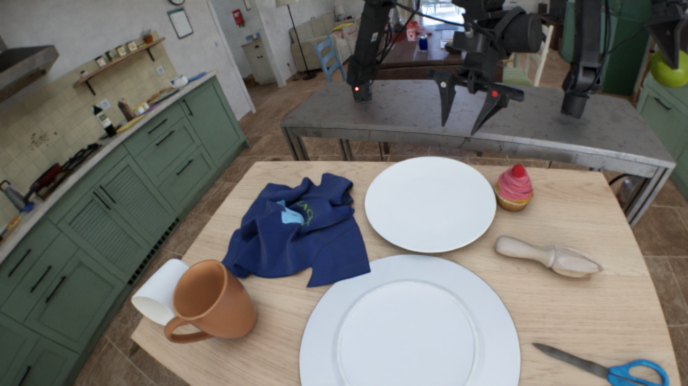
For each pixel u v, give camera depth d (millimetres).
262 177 602
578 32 412
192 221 1986
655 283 803
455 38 310
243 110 3310
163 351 315
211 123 2199
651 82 1242
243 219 450
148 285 325
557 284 274
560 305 254
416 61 1434
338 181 488
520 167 337
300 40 4125
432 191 439
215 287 335
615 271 254
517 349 234
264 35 3537
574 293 257
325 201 436
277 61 3866
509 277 303
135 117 1666
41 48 873
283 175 587
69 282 1087
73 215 1133
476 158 1798
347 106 791
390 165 529
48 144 1238
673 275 780
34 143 1138
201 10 2387
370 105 761
